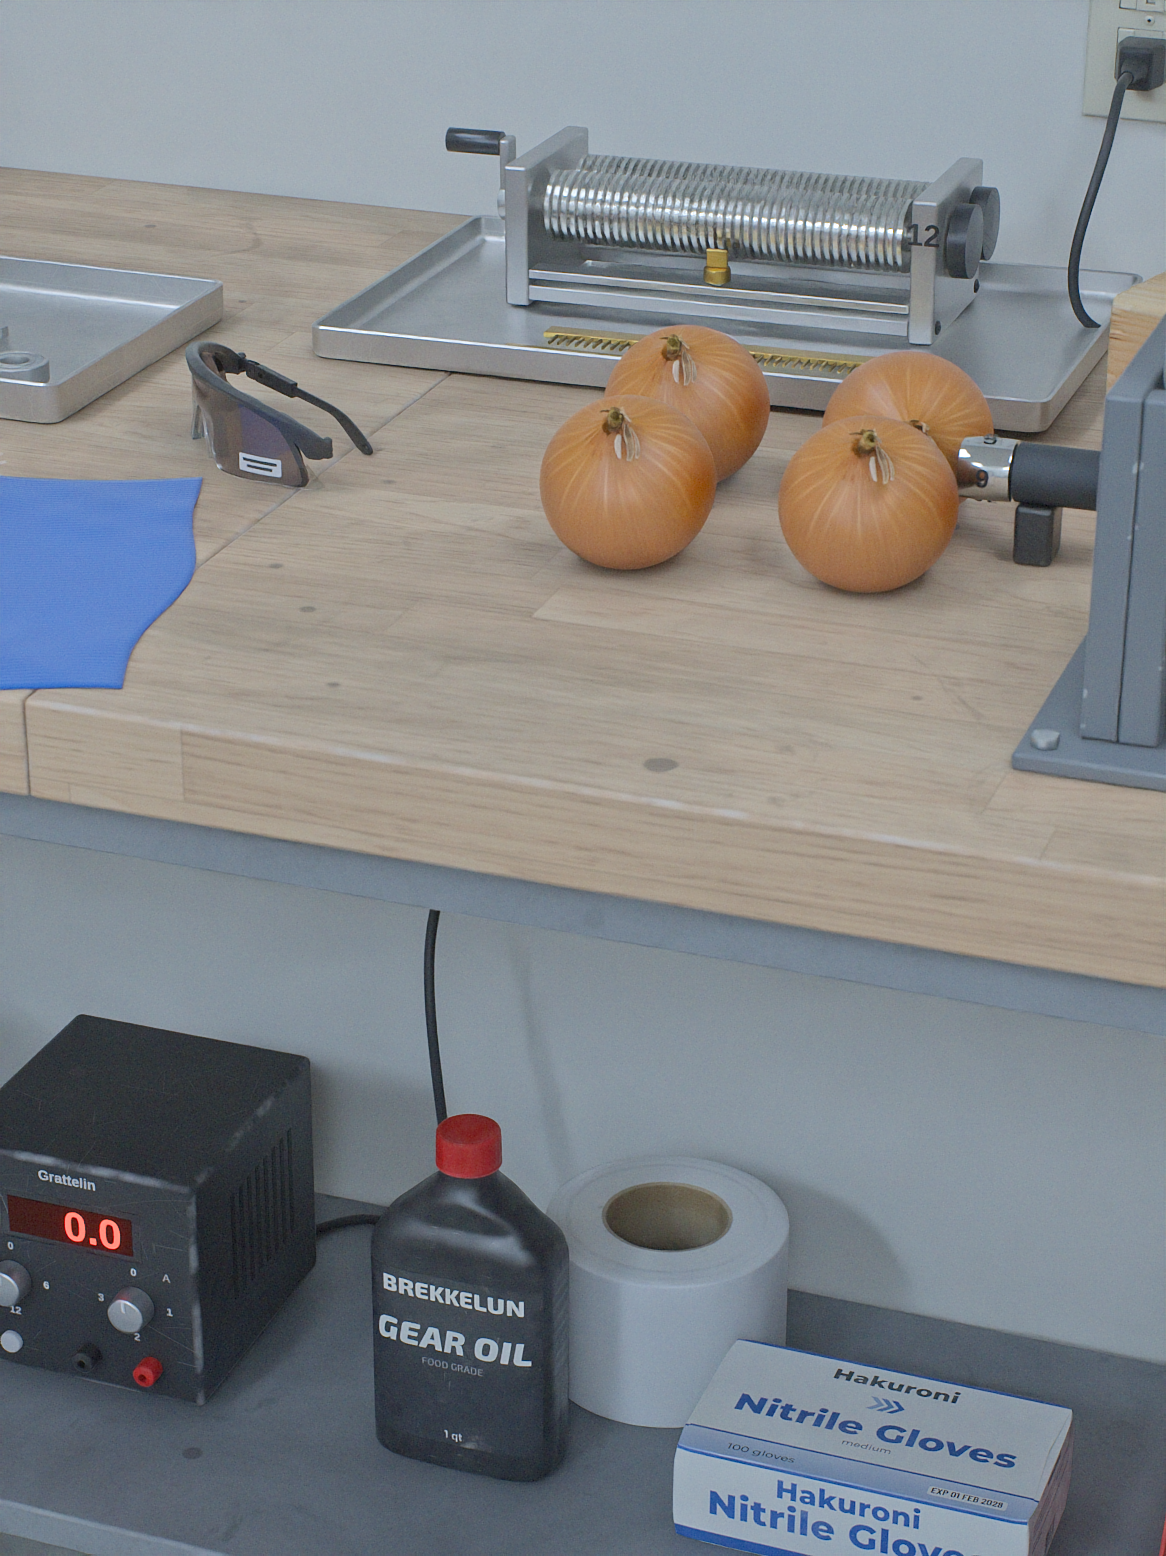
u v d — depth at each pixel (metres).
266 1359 2.169
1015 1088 2.180
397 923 2.298
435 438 1.684
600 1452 2.080
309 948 2.332
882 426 1.479
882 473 1.462
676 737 1.353
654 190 1.841
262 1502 2.033
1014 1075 2.177
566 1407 2.058
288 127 2.092
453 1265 1.997
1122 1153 2.172
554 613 1.473
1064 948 1.263
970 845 1.264
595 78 2.009
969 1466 1.960
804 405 1.714
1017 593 1.497
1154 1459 2.076
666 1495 2.041
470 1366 2.022
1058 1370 2.162
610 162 1.891
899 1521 1.942
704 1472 1.978
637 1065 2.275
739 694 1.393
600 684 1.401
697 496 1.495
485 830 1.331
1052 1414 2.007
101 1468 2.063
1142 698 1.318
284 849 1.436
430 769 1.329
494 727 1.361
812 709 1.379
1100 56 1.894
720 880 1.303
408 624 1.460
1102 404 1.738
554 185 1.862
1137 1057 2.141
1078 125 1.919
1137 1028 1.328
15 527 1.564
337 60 2.063
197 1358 2.087
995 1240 2.231
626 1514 2.024
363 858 1.424
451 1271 1.999
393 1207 2.021
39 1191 2.077
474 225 1.994
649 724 1.364
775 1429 1.992
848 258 1.814
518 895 1.404
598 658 1.427
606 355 1.743
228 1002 2.375
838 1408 2.011
